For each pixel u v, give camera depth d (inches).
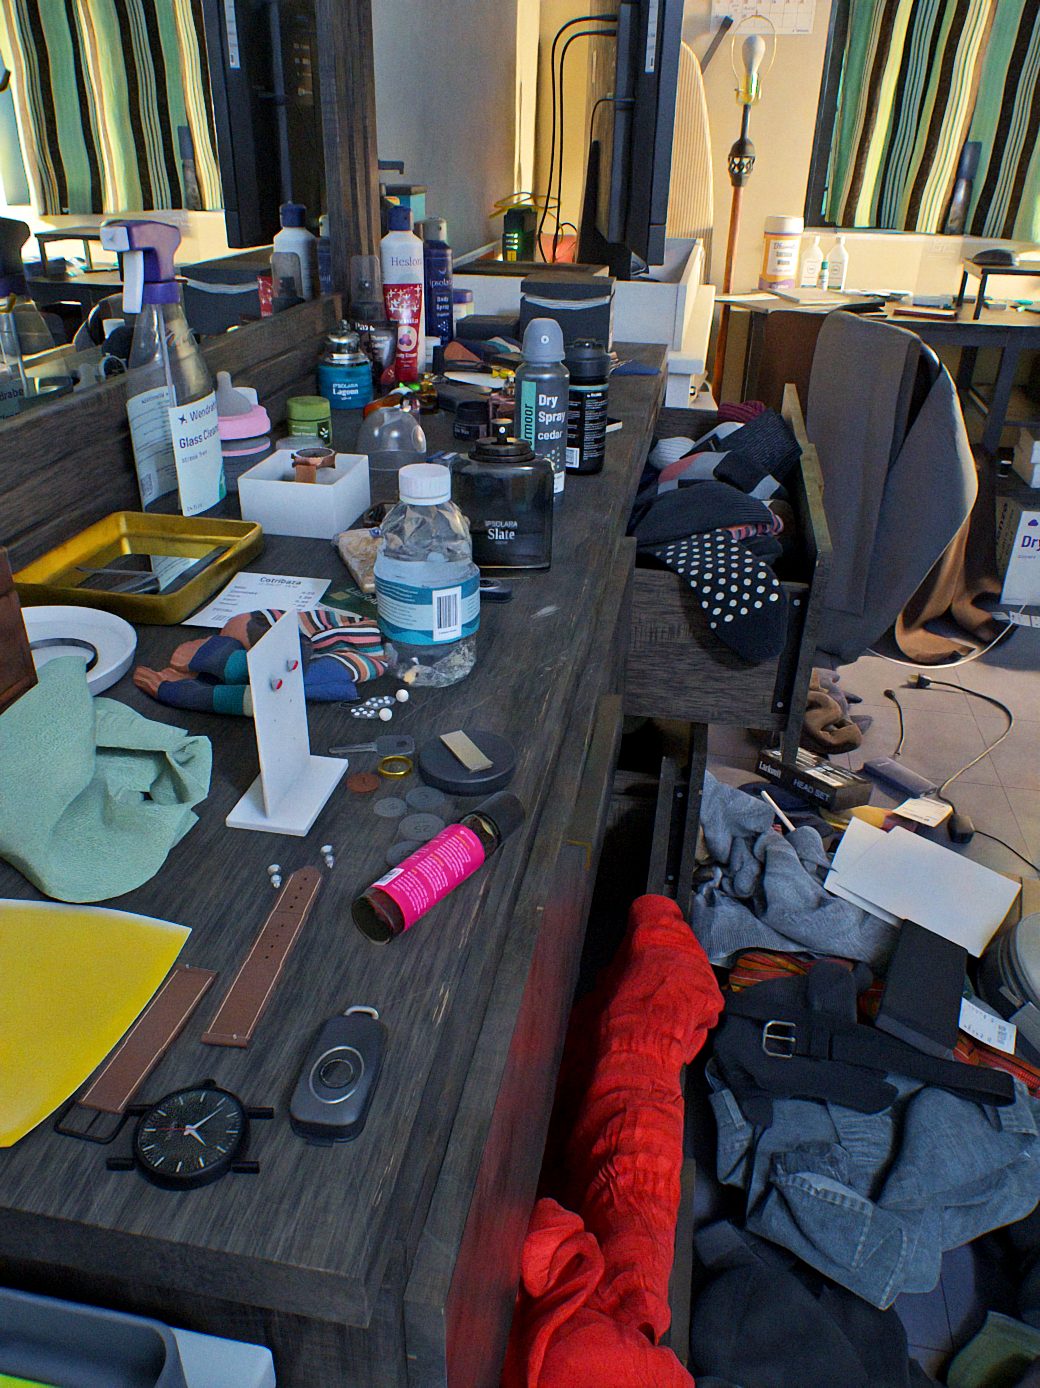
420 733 25.05
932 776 86.28
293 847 21.01
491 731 25.18
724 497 47.32
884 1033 50.63
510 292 76.07
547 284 65.84
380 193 61.86
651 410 58.71
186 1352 12.35
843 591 103.81
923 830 79.54
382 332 55.68
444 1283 15.15
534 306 66.58
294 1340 15.25
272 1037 16.63
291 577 32.96
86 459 35.08
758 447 54.05
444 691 26.93
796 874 61.96
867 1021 55.64
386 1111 15.41
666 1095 29.72
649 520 48.03
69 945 18.32
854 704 96.98
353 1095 15.16
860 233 122.07
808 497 48.46
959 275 121.21
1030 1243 46.69
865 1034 50.61
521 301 66.55
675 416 71.70
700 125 116.37
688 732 66.06
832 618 105.52
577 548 36.31
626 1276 24.41
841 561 102.77
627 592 40.57
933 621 113.90
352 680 26.29
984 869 71.28
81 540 33.99
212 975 17.61
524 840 23.18
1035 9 111.16
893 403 93.99
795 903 61.46
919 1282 45.50
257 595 32.10
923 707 96.69
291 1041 16.56
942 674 102.69
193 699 25.37
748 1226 47.20
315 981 17.73
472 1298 17.57
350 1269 13.28
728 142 119.29
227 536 35.60
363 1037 16.12
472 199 95.29
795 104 116.37
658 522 47.61
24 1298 11.70
